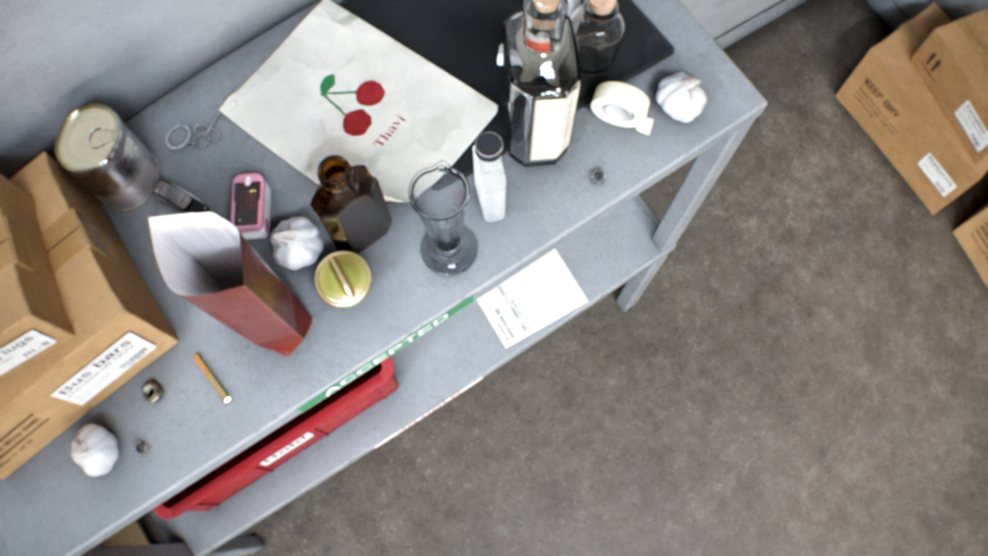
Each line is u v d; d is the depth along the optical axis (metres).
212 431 0.744
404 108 0.829
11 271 0.567
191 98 0.839
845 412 1.665
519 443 1.648
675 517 1.607
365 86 0.836
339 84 0.839
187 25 0.785
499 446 1.646
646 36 0.857
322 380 0.759
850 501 1.612
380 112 0.828
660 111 0.837
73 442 0.702
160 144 0.824
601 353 1.700
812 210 1.791
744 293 1.736
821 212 1.790
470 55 0.848
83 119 0.716
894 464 1.632
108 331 0.646
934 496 1.610
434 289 0.783
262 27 0.870
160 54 0.796
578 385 1.681
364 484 1.622
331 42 0.852
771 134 1.841
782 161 1.823
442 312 0.779
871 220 1.786
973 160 1.568
